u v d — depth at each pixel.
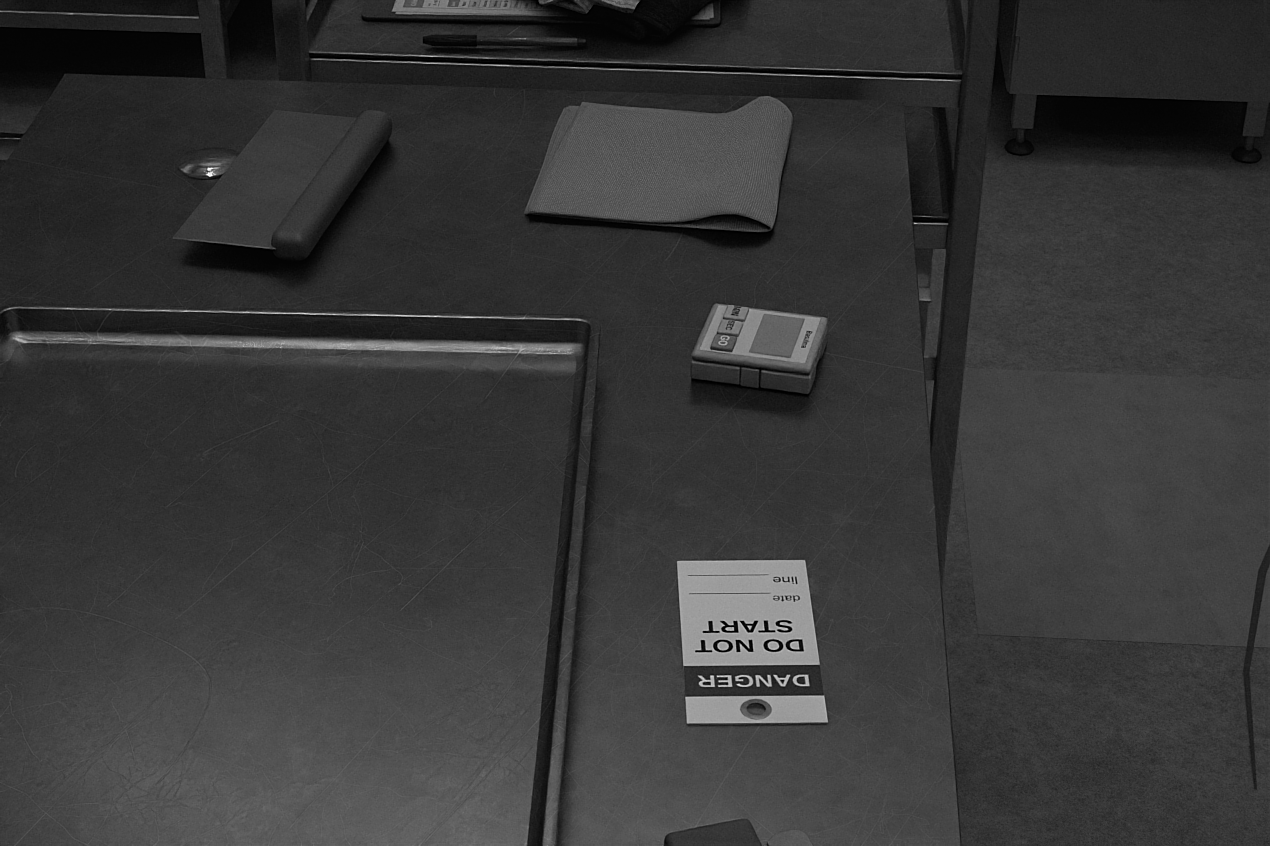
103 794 1.155
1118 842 2.370
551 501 1.376
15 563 1.320
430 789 1.160
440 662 1.246
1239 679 2.596
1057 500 2.893
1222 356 3.194
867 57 2.055
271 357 1.514
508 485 1.390
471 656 1.250
